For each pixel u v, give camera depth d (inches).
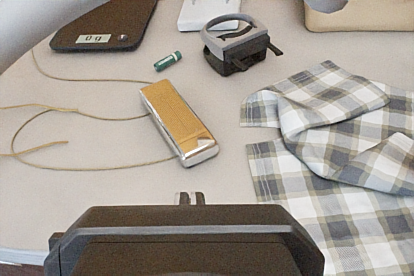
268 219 6.05
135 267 4.80
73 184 17.40
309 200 15.35
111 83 22.45
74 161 18.39
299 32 23.99
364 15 22.32
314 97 19.34
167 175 17.14
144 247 5.30
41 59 25.15
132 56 24.21
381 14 22.11
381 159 15.26
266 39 20.59
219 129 18.82
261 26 21.06
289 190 15.78
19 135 20.15
